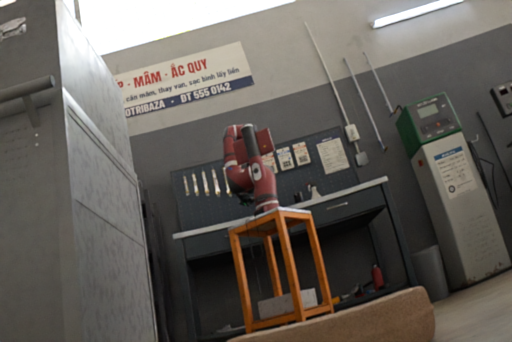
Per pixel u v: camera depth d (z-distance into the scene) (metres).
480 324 0.717
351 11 3.808
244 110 3.770
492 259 1.940
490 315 0.765
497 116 2.690
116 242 1.096
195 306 2.977
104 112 1.360
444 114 2.569
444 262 2.294
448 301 1.666
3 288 0.846
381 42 3.522
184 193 3.536
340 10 3.864
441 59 3.173
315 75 3.654
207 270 3.180
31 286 0.826
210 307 3.013
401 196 2.812
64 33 1.209
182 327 3.008
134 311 1.069
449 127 2.507
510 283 1.204
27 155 0.994
